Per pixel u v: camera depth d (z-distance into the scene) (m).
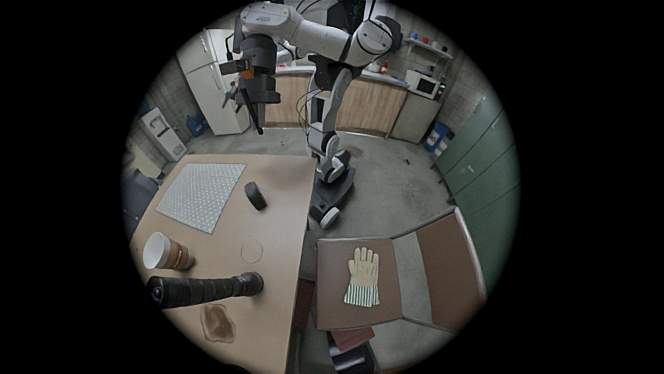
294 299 0.224
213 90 1.208
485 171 0.716
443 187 1.359
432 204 1.205
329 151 0.708
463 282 0.205
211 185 0.387
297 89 1.379
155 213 0.301
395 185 1.344
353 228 1.059
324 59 0.360
